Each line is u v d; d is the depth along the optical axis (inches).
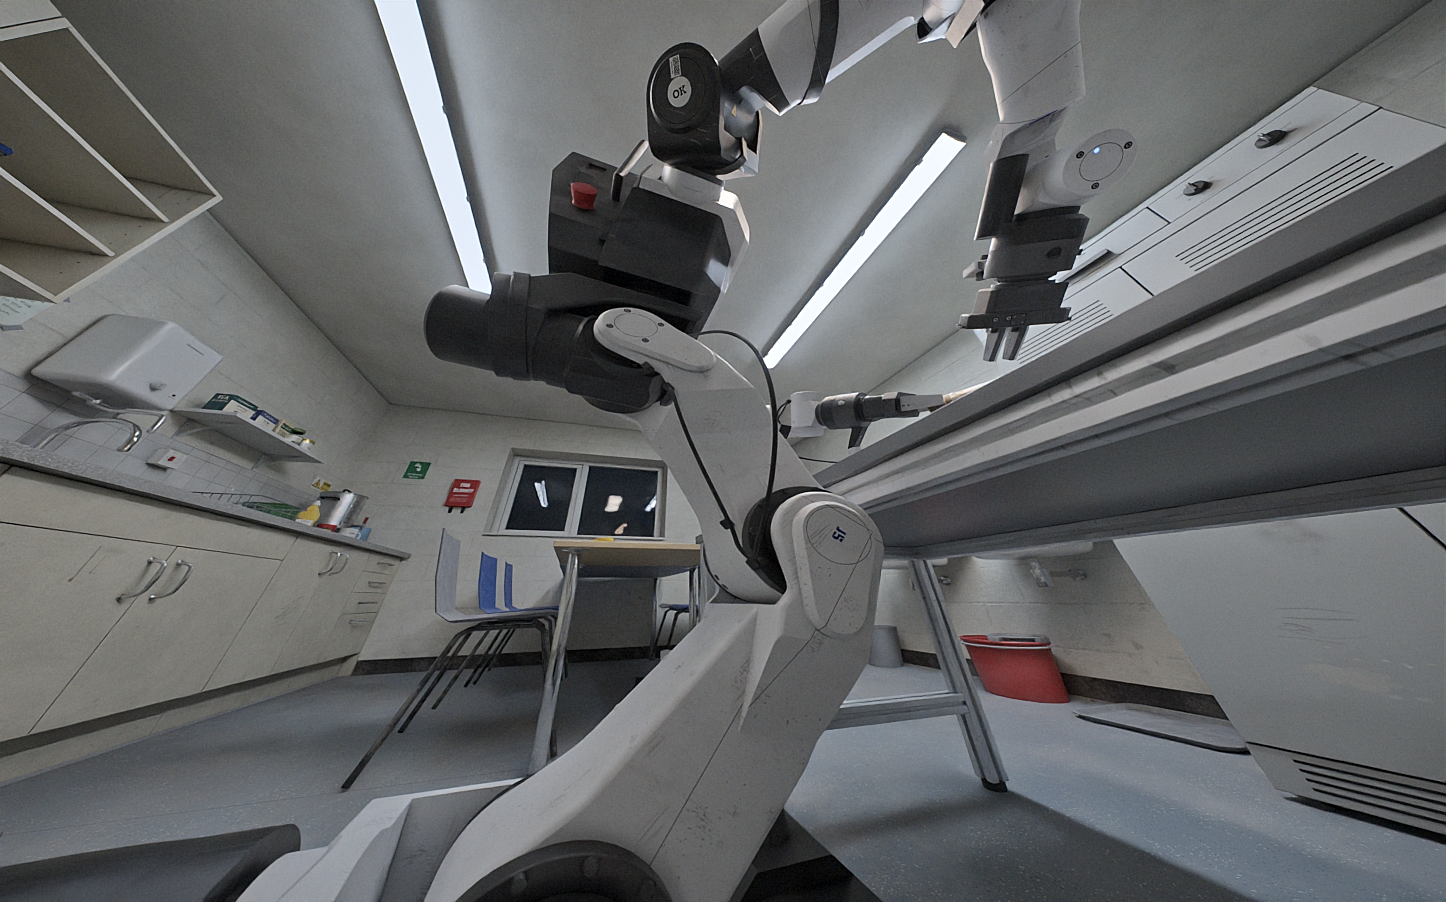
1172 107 51.72
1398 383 10.23
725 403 16.24
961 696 35.79
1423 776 25.61
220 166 57.04
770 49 15.94
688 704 10.32
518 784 11.20
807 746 10.63
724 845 8.97
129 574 41.00
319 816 30.07
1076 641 63.18
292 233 67.52
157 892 6.94
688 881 8.47
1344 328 6.15
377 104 50.20
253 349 75.73
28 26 34.65
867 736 45.40
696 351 16.53
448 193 58.36
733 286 80.44
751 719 10.41
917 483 13.82
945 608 40.71
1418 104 42.41
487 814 10.23
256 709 60.90
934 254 73.56
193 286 63.37
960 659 37.92
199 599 49.14
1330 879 22.03
